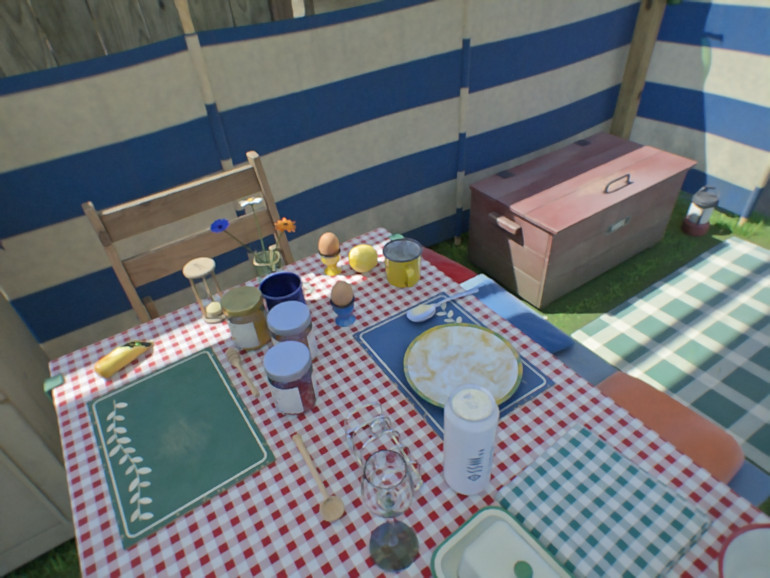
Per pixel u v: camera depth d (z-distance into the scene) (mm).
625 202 1955
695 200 2298
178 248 1304
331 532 660
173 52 1369
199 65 1411
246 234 1391
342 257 1151
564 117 2383
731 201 2414
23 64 1328
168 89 1403
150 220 1253
